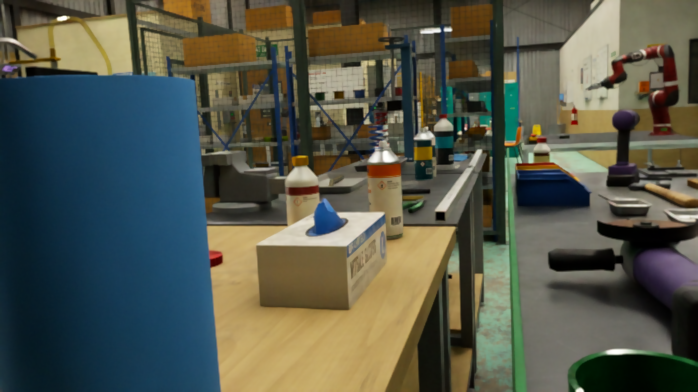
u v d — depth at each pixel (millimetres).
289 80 5229
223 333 660
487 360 2603
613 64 4683
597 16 11027
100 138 280
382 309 714
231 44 5369
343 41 5079
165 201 305
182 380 318
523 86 19218
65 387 289
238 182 1573
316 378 533
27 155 273
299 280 729
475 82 5085
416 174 2079
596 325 626
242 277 896
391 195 1104
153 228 299
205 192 1605
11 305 289
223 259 1023
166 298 308
